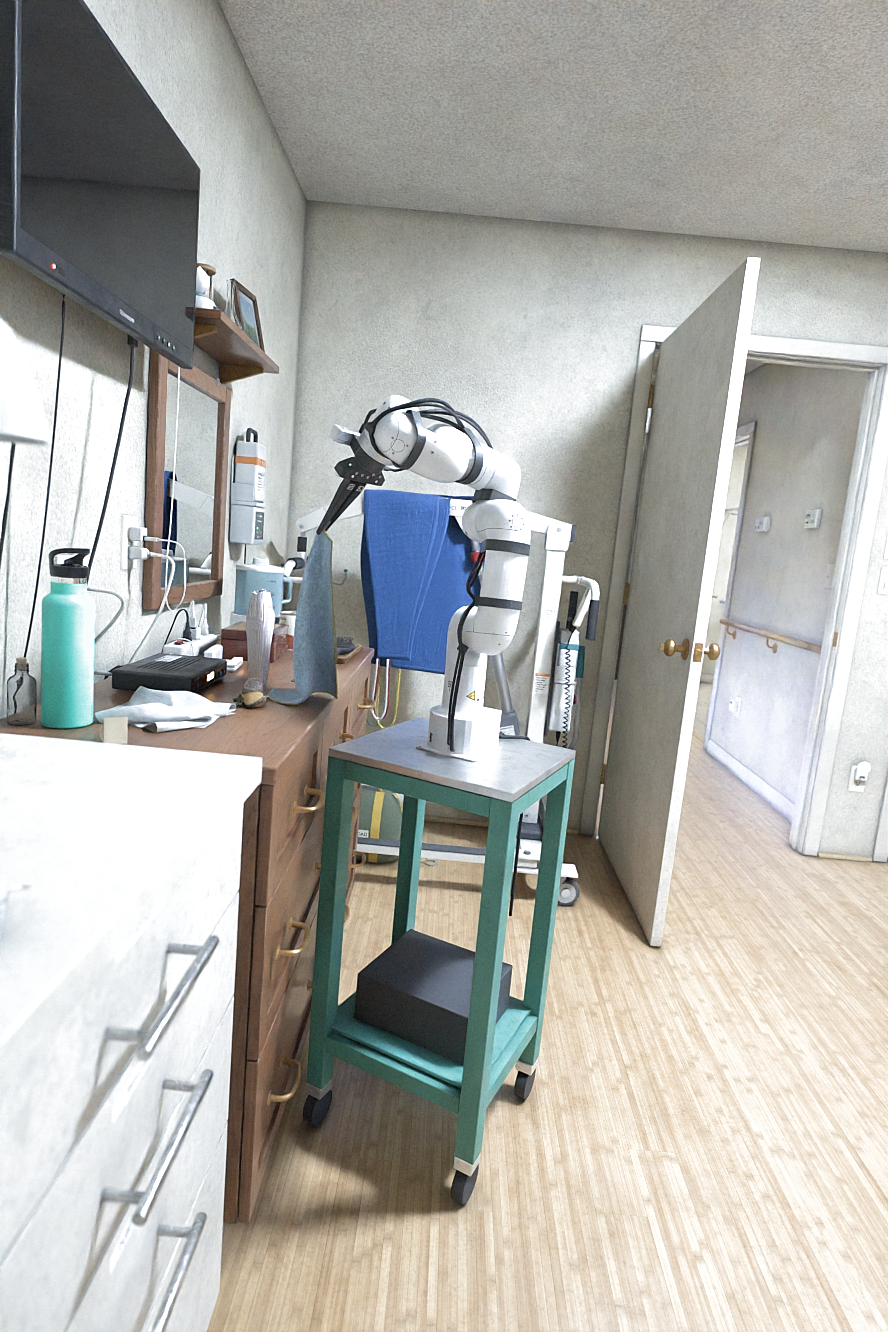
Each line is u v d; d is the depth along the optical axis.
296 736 1.196
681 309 2.872
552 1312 1.172
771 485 4.222
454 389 2.932
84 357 1.332
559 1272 1.239
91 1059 0.568
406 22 1.809
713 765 4.506
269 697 1.432
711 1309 1.199
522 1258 1.258
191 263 1.499
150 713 1.177
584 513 2.996
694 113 2.068
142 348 1.559
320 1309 1.145
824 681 3.120
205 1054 0.880
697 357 2.374
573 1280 1.227
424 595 2.622
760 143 2.184
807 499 3.763
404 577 2.607
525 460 2.969
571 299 2.874
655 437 2.818
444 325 2.896
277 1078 1.332
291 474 2.993
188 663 1.500
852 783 3.141
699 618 2.149
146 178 1.269
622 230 2.833
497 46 1.866
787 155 2.234
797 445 3.934
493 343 2.903
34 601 1.169
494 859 1.249
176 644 1.743
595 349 2.900
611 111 2.095
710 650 2.208
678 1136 1.558
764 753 3.993
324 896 1.424
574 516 2.999
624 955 2.253
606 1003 2.002
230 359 1.970
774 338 2.868
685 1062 1.793
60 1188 0.536
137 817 0.719
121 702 1.309
